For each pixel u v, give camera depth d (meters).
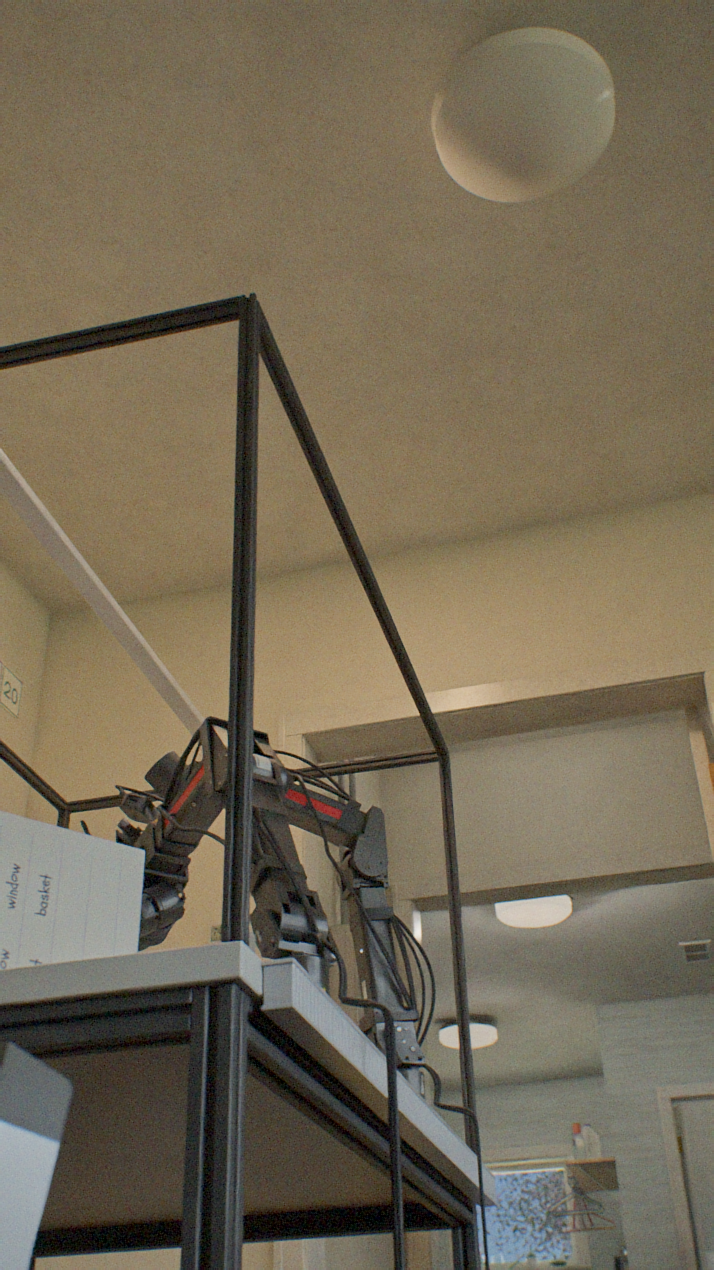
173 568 3.713
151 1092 1.411
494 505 3.505
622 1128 7.129
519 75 2.190
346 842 2.009
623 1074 7.272
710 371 3.095
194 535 3.583
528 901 5.789
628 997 7.406
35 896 1.347
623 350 3.027
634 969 6.973
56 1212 2.058
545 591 3.468
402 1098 1.484
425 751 2.527
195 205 2.647
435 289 2.852
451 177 2.606
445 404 3.162
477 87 2.215
